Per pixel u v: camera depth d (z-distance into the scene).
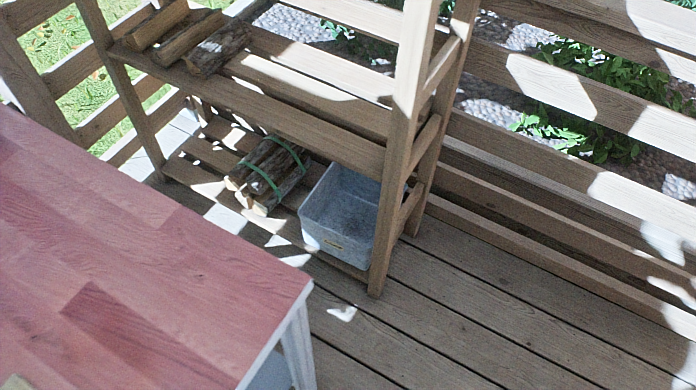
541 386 1.327
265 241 1.591
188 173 1.640
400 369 1.352
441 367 1.356
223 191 1.598
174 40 1.160
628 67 1.404
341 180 1.566
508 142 1.188
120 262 0.692
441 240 1.605
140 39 1.201
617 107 0.963
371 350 1.383
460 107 1.649
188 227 0.730
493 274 1.533
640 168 1.503
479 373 1.350
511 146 1.192
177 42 1.172
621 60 1.353
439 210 1.529
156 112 1.531
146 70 1.198
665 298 1.452
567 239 1.325
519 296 1.489
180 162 1.668
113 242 0.712
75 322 0.637
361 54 1.788
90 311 0.647
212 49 1.173
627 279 1.483
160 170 1.660
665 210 1.079
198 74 1.164
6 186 0.769
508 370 1.353
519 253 1.470
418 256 1.568
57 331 0.628
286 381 1.105
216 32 1.194
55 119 1.322
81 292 0.663
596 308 1.467
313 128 1.079
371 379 1.334
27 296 0.657
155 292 0.666
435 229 1.630
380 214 1.103
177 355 0.615
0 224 0.726
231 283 0.677
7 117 0.863
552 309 1.464
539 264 1.457
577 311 1.461
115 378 0.595
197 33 1.216
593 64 1.781
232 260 0.698
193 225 0.732
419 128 1.118
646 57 0.851
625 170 1.497
